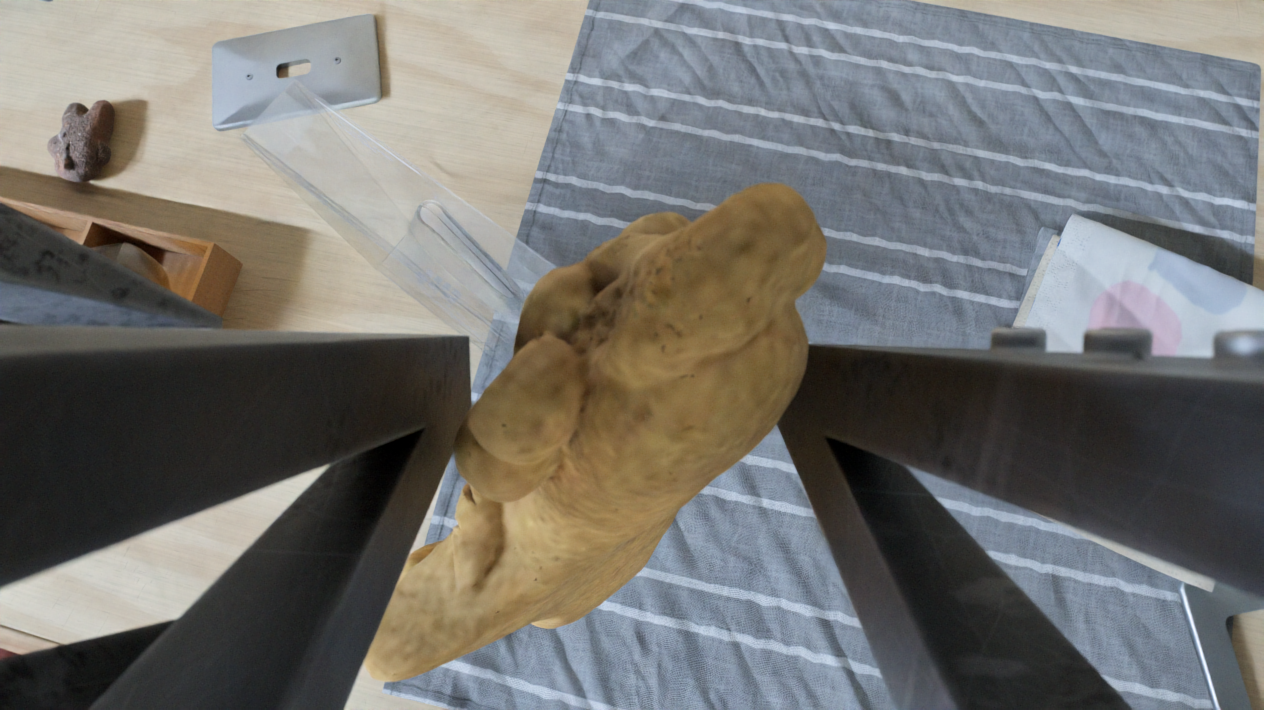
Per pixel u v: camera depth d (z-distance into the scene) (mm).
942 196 506
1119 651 433
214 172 537
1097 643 435
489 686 444
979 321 484
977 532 453
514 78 544
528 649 449
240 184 533
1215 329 455
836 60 535
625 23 550
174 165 540
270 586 68
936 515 79
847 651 440
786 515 461
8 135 553
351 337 71
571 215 514
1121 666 431
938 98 524
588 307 83
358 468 81
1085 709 62
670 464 76
